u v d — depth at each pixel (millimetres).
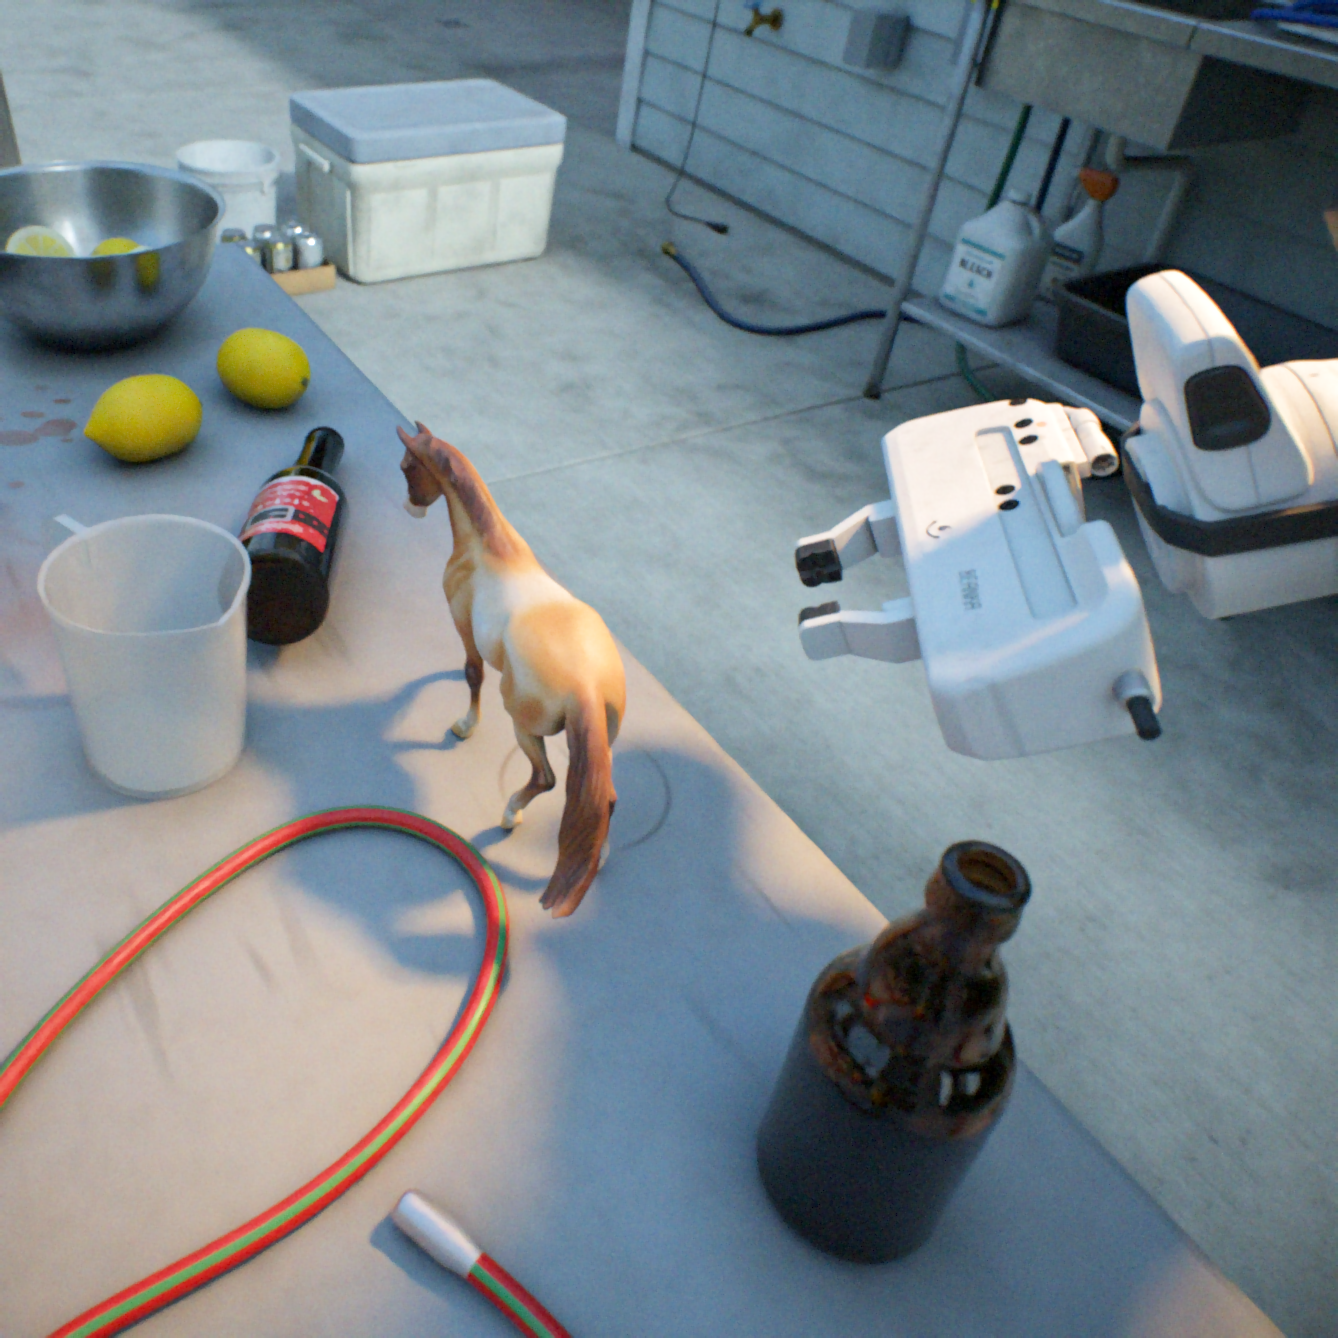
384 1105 461
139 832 561
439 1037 486
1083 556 424
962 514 484
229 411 896
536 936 531
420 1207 417
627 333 2854
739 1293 415
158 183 1019
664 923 542
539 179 3036
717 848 581
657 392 2611
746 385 2675
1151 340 420
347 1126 453
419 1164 443
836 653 484
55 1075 460
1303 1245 1187
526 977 513
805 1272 423
